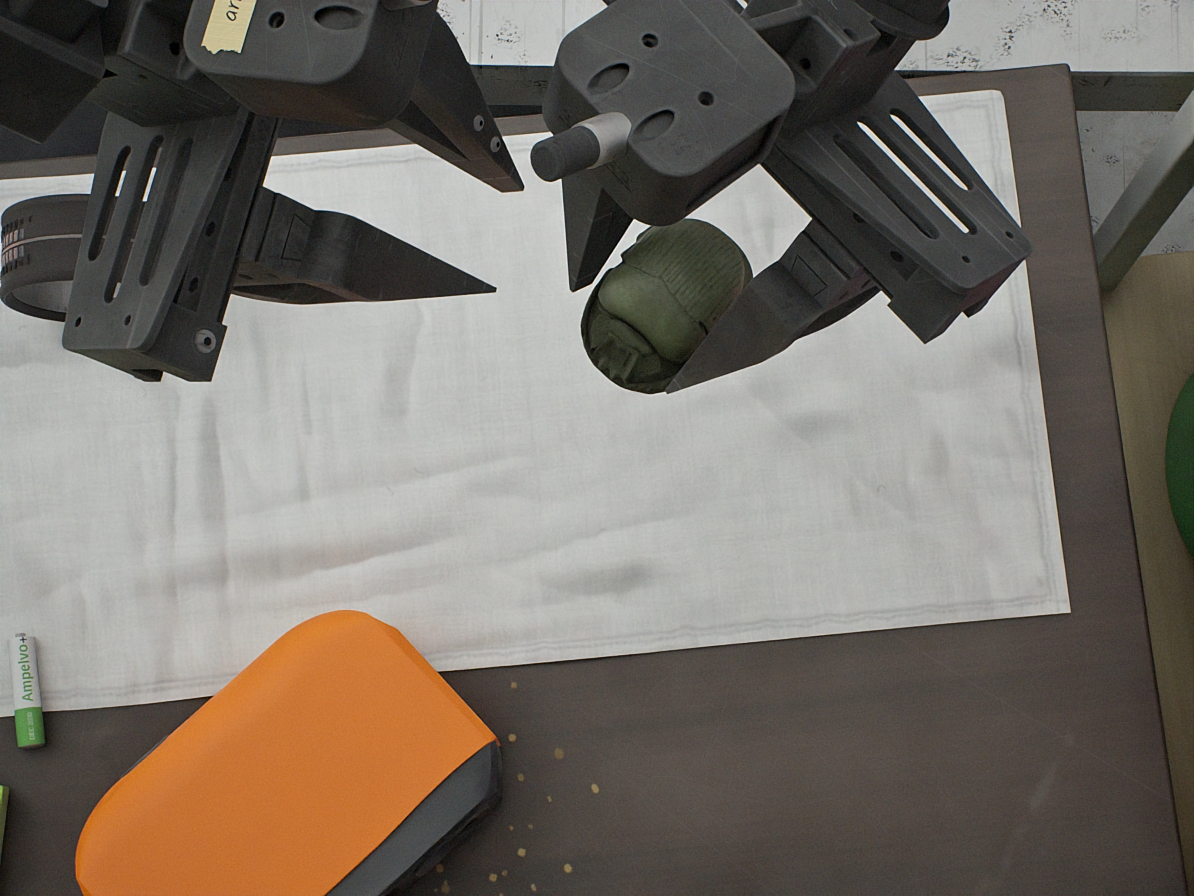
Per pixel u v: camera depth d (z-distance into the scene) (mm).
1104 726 977
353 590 985
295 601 984
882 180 668
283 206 640
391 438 997
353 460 994
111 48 594
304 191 1016
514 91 1128
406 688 940
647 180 588
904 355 1004
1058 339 1007
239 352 1003
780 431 997
